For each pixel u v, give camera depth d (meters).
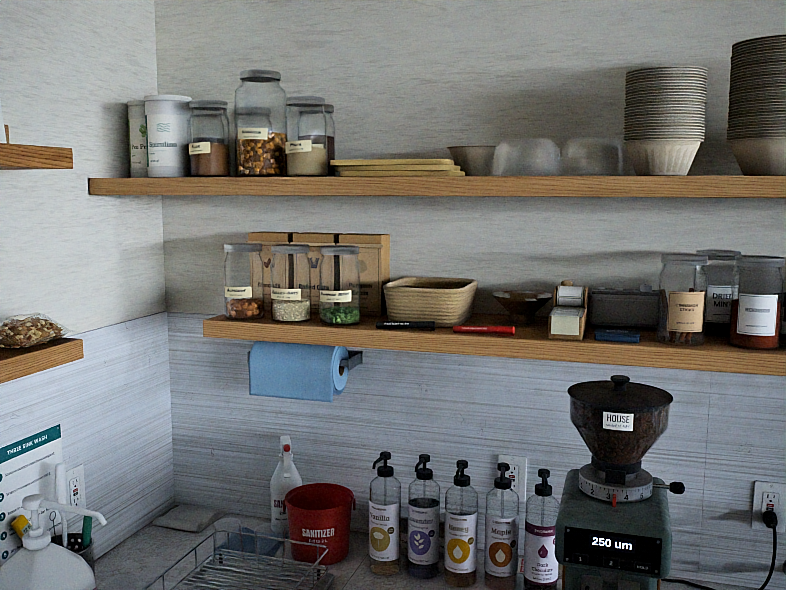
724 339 1.523
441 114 1.811
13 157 1.313
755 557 1.717
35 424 1.644
